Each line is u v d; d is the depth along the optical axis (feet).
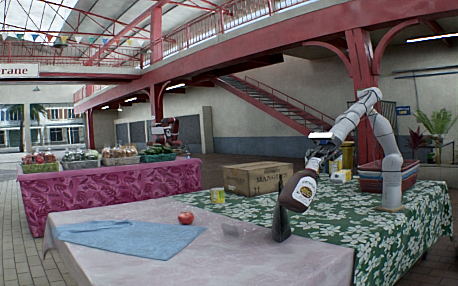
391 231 3.620
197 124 44.404
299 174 3.105
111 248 3.238
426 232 4.869
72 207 9.286
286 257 2.970
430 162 16.032
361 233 3.460
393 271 3.730
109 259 2.921
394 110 23.438
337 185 6.666
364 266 3.123
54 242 4.713
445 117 12.709
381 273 3.485
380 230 3.471
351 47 14.657
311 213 4.610
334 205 4.972
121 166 10.563
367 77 14.222
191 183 12.357
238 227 4.141
